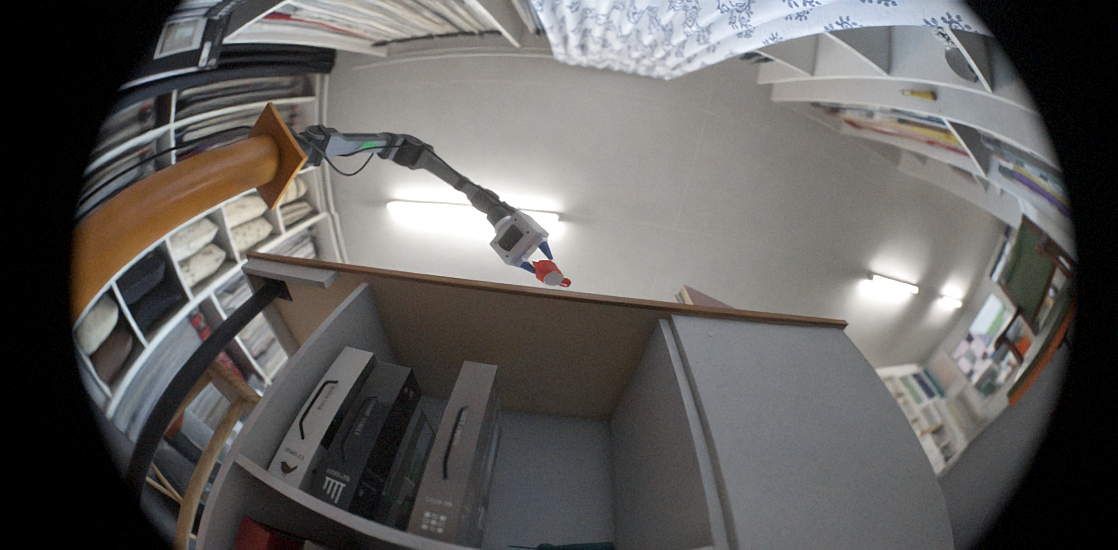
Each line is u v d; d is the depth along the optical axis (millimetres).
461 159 1769
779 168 1708
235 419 291
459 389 383
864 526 142
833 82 814
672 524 275
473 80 1461
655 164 1771
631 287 2326
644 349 571
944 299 2230
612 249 2139
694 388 376
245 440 174
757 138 1604
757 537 175
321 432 266
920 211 1691
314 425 270
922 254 1967
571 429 693
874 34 296
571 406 697
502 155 1760
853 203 1780
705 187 1840
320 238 1960
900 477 186
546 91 1518
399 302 519
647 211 1962
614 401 681
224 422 261
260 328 1293
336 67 1271
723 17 466
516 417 703
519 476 558
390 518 272
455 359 607
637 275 2261
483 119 1617
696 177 1804
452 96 1516
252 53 530
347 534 306
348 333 437
